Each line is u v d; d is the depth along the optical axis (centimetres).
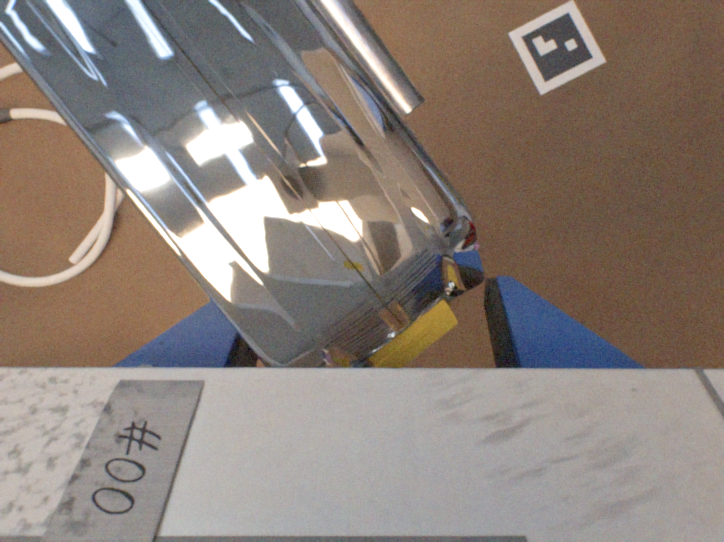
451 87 46.7
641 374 5.0
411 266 7.7
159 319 48.3
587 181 45.7
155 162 7.4
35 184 49.4
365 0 47.5
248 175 7.3
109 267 48.7
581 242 45.7
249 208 7.4
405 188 7.6
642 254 45.3
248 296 7.6
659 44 45.5
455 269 8.3
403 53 47.1
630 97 45.6
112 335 48.5
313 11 7.6
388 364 10.2
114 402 5.0
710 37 45.2
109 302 48.6
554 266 45.8
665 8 45.5
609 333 45.3
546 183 46.0
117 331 48.5
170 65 7.3
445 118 46.7
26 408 5.1
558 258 45.8
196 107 7.3
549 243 45.8
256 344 7.6
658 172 45.3
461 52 46.7
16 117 48.8
